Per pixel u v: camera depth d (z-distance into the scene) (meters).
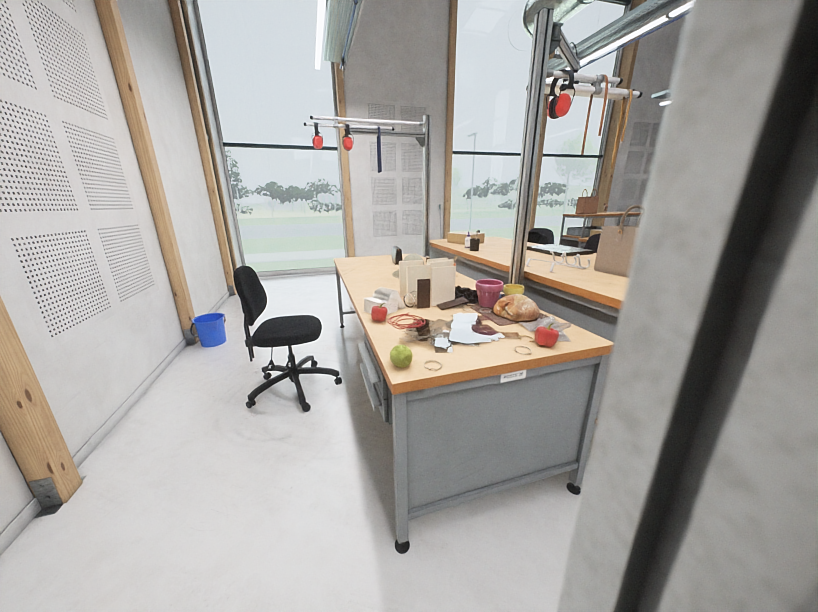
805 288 0.067
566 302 1.549
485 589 1.063
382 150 5.577
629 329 0.104
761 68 0.070
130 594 1.071
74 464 1.462
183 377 2.402
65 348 1.593
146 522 1.309
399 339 1.239
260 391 2.028
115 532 1.273
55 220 1.617
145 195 2.527
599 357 1.182
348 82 5.109
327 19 3.333
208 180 4.075
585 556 0.134
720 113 0.077
